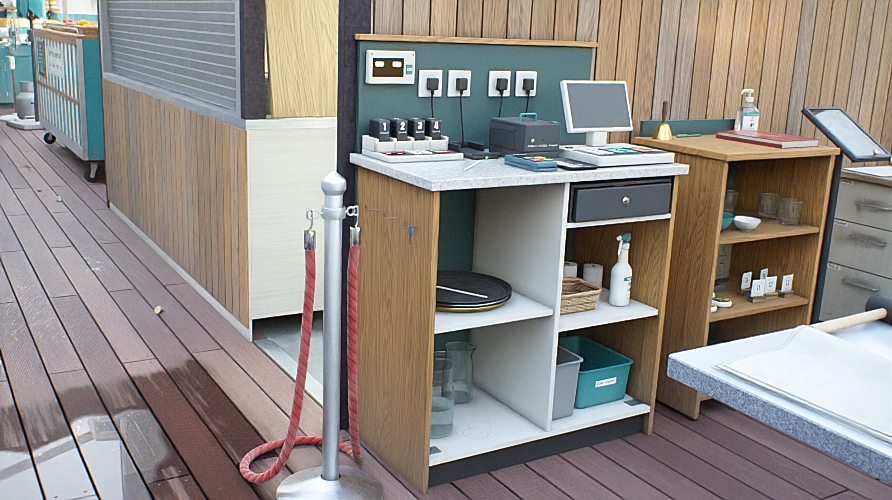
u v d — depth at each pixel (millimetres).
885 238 3841
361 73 2756
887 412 1534
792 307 3469
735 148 3115
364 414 2951
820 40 3853
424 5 2841
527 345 2896
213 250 4147
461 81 2906
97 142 7075
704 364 1755
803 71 3842
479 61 2963
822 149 3207
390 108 2835
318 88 3716
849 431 1479
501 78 2987
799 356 1774
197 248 4383
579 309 2929
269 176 3711
